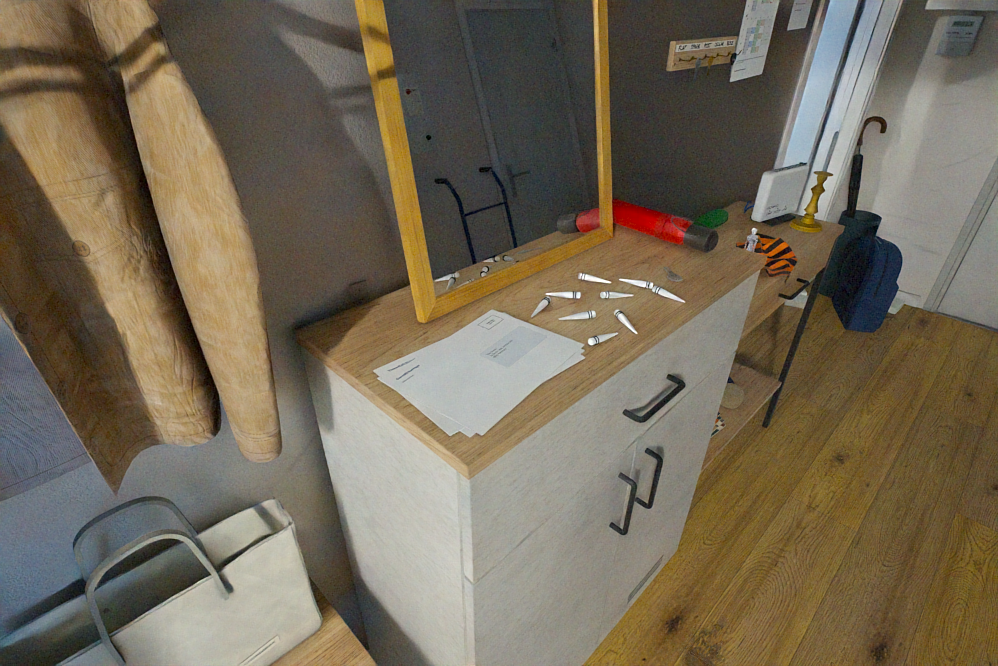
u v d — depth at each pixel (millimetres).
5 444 545
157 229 541
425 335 767
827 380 2290
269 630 814
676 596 1456
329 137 717
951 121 2477
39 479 587
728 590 1473
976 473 1848
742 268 968
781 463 1878
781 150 1920
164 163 494
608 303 852
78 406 528
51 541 663
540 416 624
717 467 1859
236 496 834
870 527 1654
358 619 1196
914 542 1610
